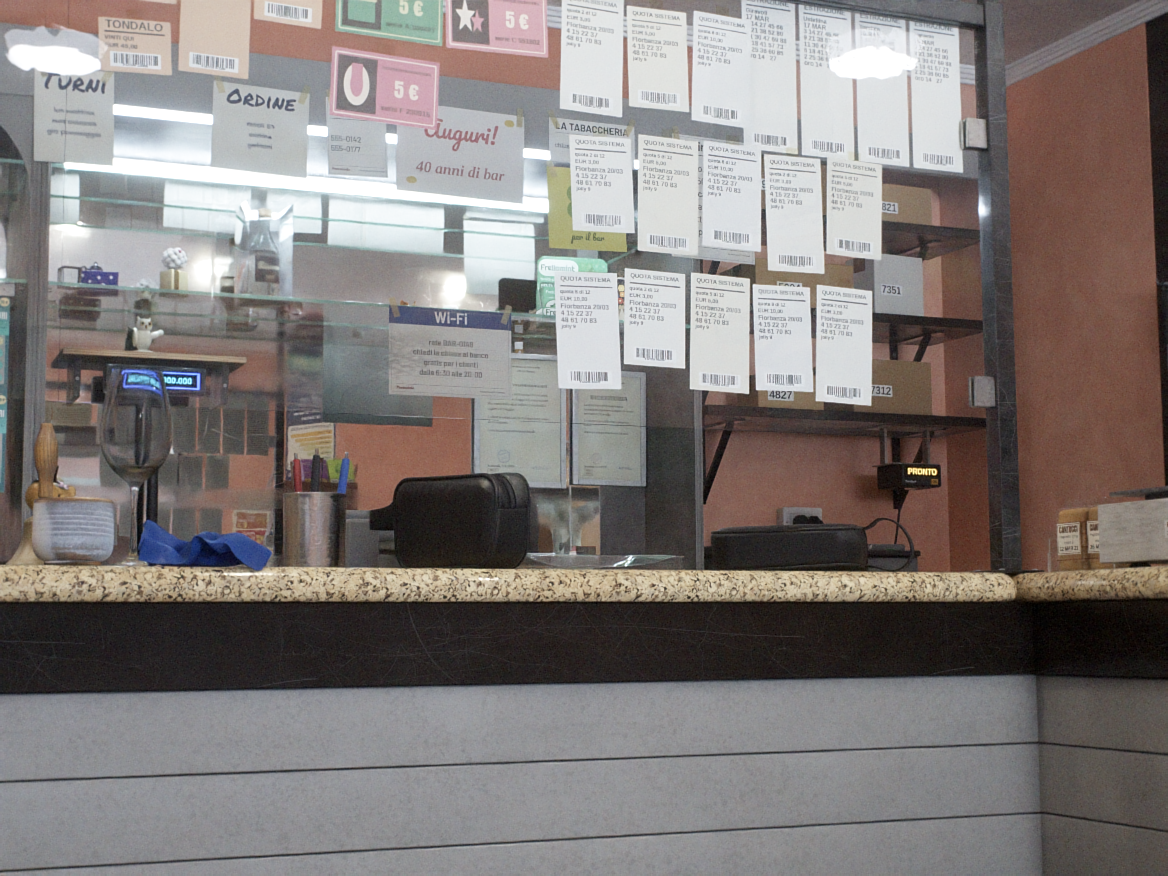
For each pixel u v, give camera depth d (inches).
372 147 154.53
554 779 78.48
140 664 71.62
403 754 75.91
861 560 88.30
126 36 76.02
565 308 82.78
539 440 169.90
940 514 187.93
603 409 172.86
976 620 87.61
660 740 80.68
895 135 91.51
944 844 86.00
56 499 71.14
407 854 75.52
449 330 155.73
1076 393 169.45
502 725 77.79
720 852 81.27
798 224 88.24
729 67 87.63
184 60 76.91
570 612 79.19
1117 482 163.53
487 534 78.04
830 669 84.09
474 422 167.33
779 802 82.73
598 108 84.55
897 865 84.85
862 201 89.87
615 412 173.34
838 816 83.87
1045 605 88.01
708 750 81.58
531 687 78.51
